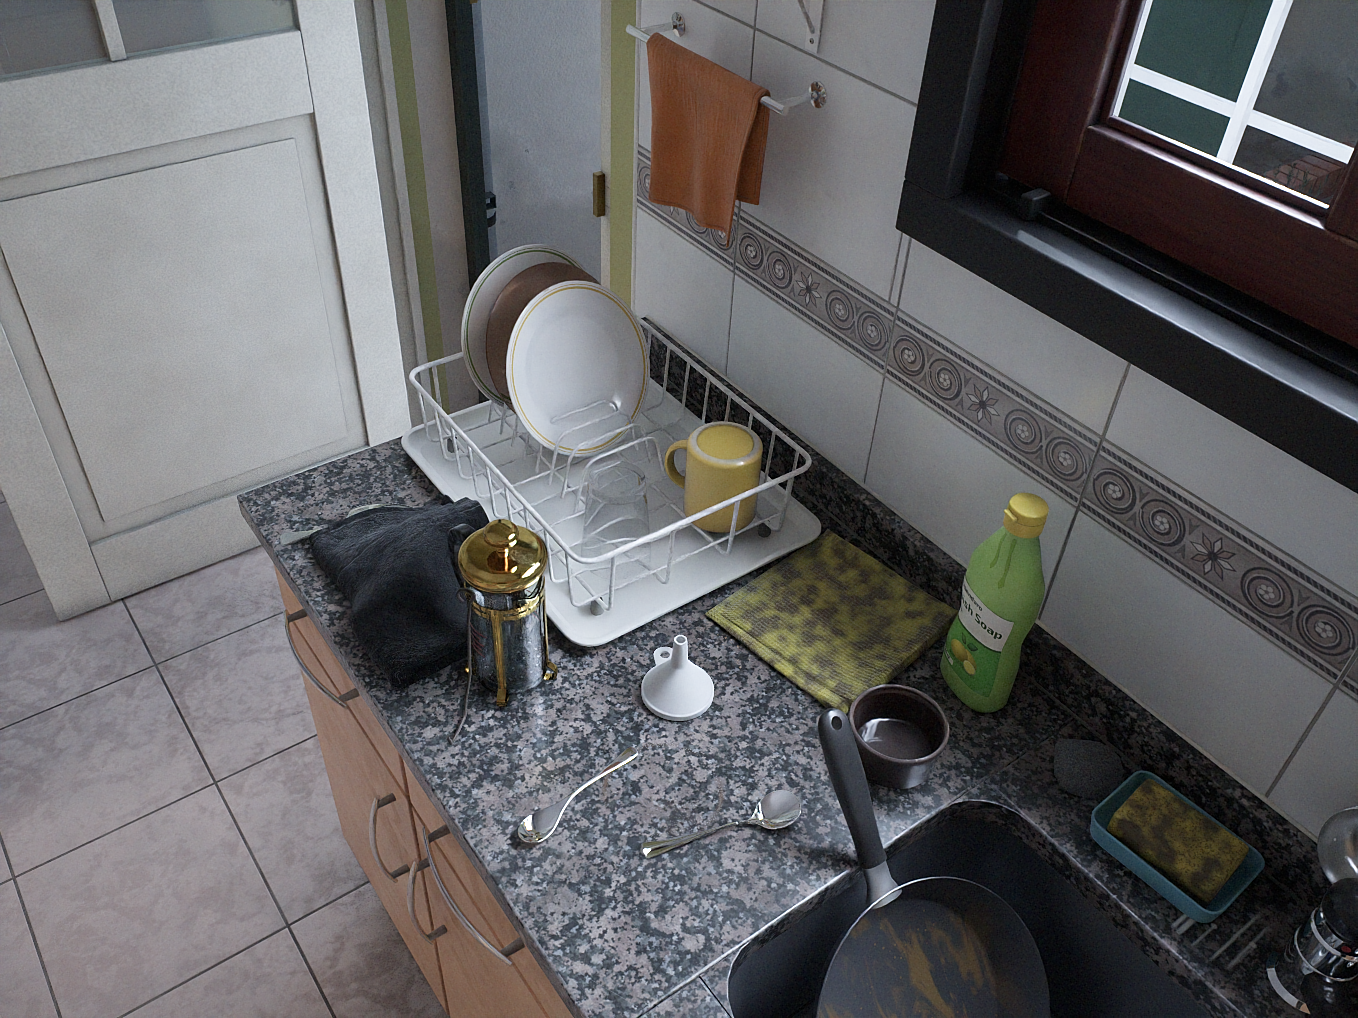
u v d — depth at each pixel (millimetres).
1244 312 898
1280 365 842
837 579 1237
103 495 2204
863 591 1224
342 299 2281
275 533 1265
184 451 2255
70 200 1876
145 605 2348
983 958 1056
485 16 2412
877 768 1027
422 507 1291
